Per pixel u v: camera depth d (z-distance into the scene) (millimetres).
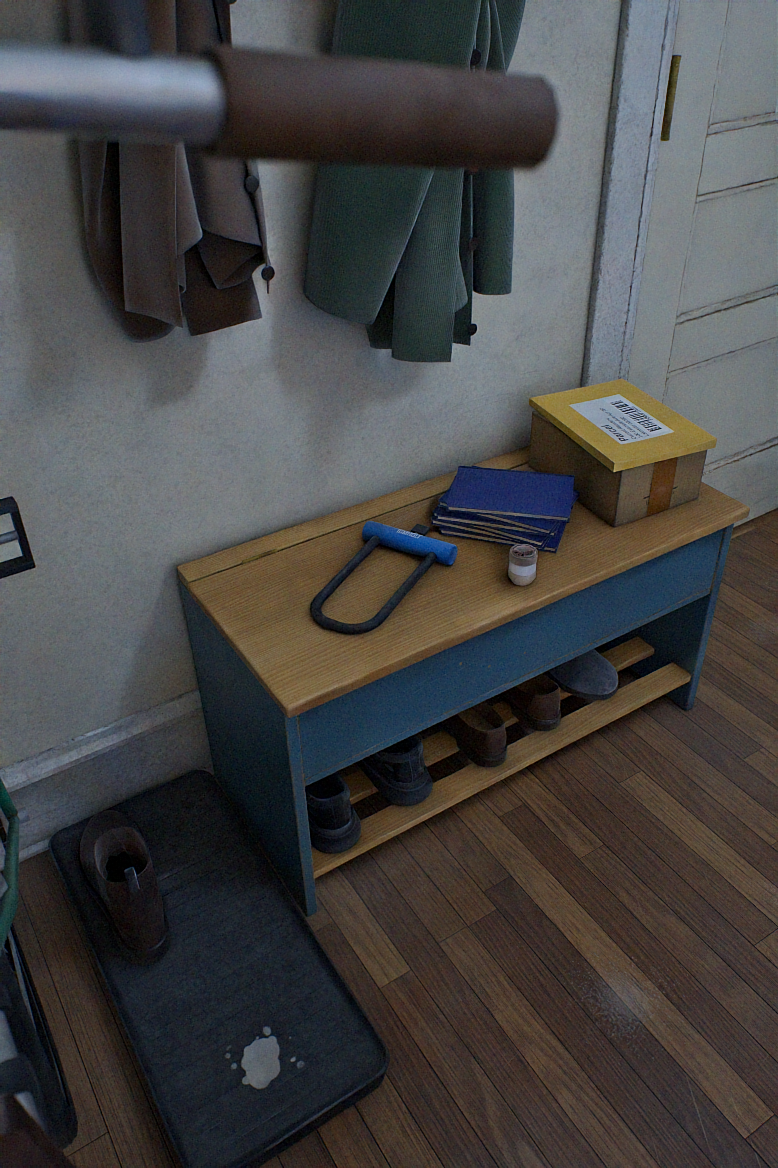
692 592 1668
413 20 1125
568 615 1499
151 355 1316
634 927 1483
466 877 1563
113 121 264
